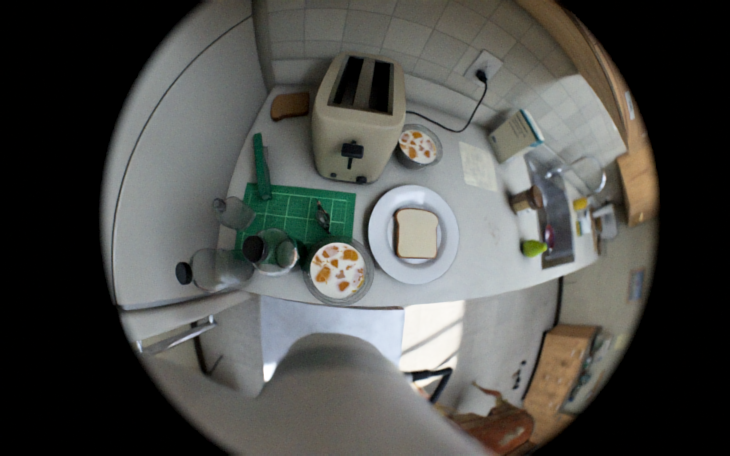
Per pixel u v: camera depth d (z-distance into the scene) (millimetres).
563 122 420
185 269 132
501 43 254
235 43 182
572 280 1589
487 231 490
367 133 258
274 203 368
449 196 481
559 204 799
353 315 497
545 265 544
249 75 310
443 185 484
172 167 161
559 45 144
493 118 543
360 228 405
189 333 193
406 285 400
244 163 368
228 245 321
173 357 351
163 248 150
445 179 491
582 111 308
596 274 1159
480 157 553
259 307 1022
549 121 456
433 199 444
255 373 849
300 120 429
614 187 616
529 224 558
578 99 275
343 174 376
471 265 452
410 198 432
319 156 321
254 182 367
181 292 185
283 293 333
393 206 417
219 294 341
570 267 624
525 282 496
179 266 129
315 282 310
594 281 1165
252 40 232
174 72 75
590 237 840
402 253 394
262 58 335
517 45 235
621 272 689
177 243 192
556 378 889
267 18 199
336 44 337
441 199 448
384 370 58
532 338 1513
